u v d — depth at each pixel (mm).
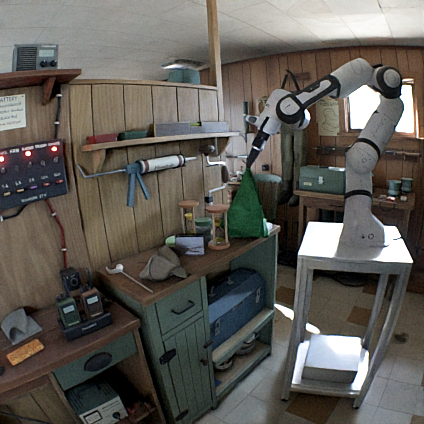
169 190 1226
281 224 3074
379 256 897
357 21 1470
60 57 1929
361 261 898
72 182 866
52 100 757
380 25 1444
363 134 917
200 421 1127
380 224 991
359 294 2112
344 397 1154
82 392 802
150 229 1174
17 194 697
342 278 2409
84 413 710
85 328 696
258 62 2747
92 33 1591
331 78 851
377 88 851
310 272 1352
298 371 1258
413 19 1178
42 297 811
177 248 992
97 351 704
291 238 3029
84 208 933
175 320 914
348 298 2085
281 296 2248
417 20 1170
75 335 674
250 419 1122
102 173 929
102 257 1011
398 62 1830
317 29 1760
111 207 1018
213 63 1329
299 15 1524
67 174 848
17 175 689
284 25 1742
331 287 2287
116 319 783
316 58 2332
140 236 1139
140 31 1739
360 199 977
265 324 1543
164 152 1175
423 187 1983
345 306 1986
